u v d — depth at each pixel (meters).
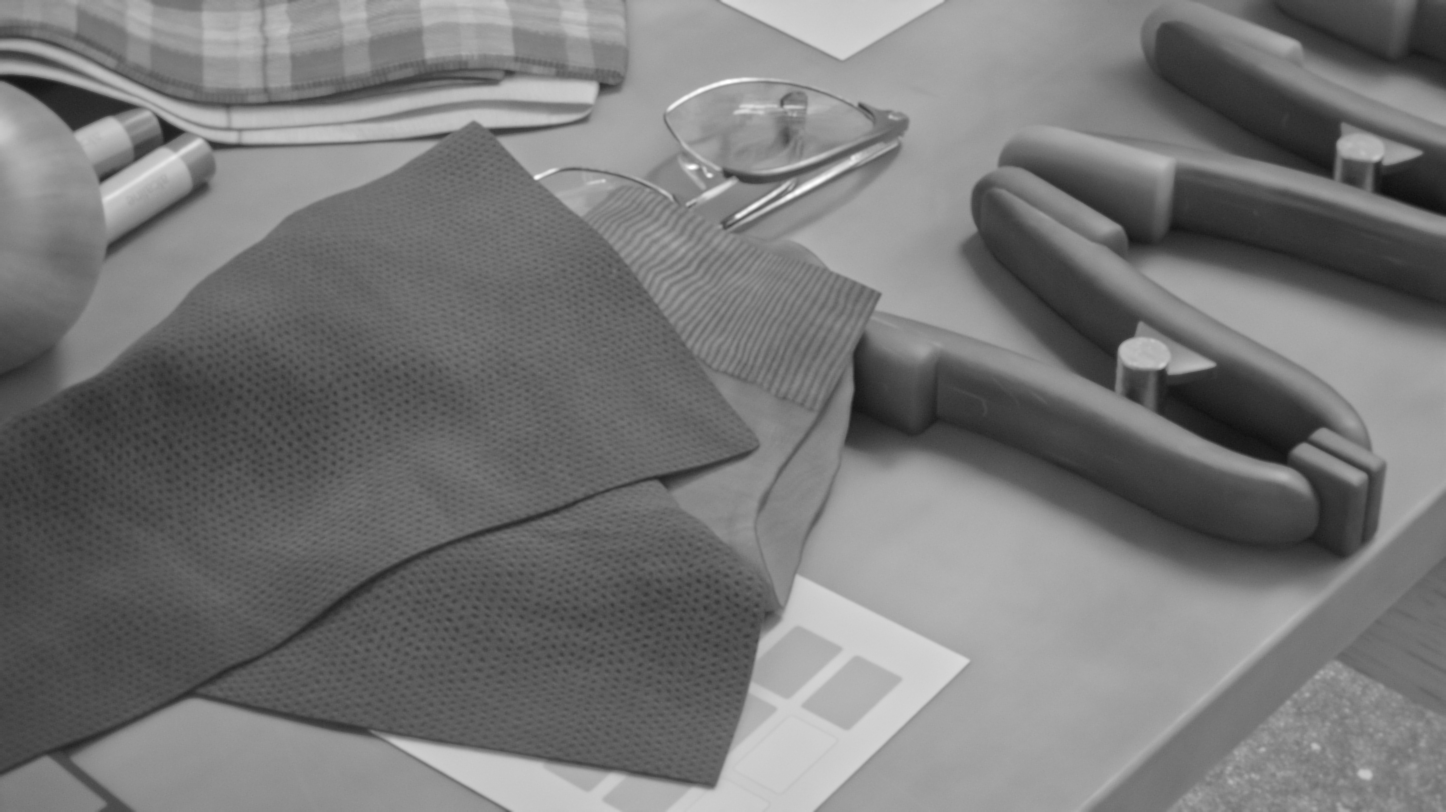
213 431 0.788
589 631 0.747
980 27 0.964
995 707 0.735
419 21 0.942
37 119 0.812
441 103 0.924
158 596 0.758
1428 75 0.939
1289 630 0.756
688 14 0.972
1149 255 0.871
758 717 0.733
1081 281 0.831
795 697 0.738
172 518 0.779
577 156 0.913
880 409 0.812
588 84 0.936
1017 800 0.712
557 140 0.920
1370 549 0.776
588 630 0.747
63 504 0.772
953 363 0.802
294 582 0.761
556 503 0.771
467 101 0.928
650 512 0.766
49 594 0.759
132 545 0.772
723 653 0.740
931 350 0.802
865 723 0.731
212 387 0.787
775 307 0.816
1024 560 0.775
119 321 0.855
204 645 0.749
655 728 0.729
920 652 0.749
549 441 0.787
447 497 0.771
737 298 0.829
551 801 0.713
